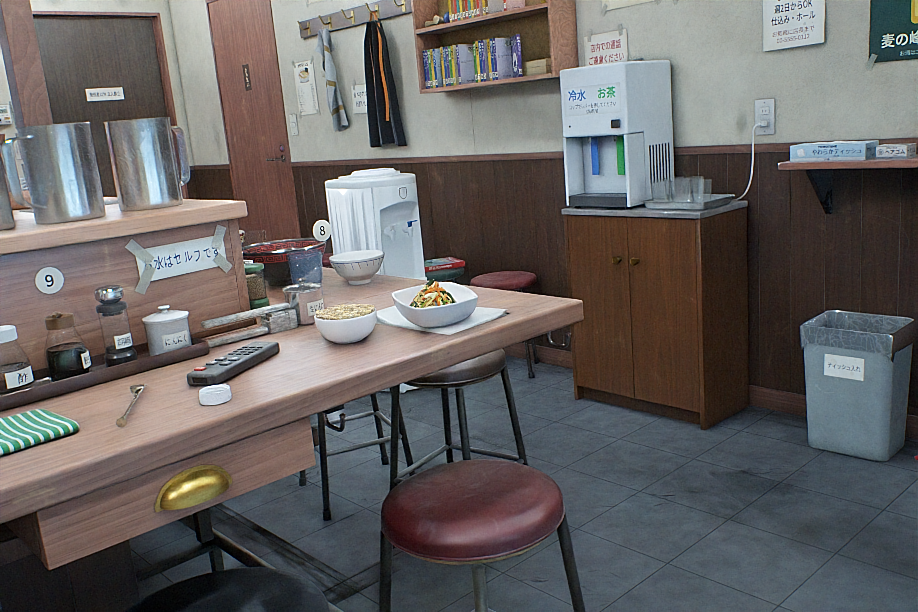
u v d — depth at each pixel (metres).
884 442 2.610
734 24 2.931
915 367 2.730
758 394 3.166
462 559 1.289
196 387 1.205
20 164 5.406
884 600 1.934
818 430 2.745
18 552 1.257
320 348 1.359
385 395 3.700
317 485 2.830
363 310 1.365
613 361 3.241
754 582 2.050
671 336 3.019
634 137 3.017
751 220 3.041
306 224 5.236
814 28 2.726
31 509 0.924
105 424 1.080
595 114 3.068
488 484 1.438
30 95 1.458
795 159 2.689
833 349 2.641
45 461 0.969
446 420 2.504
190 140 6.148
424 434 3.202
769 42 2.845
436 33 3.970
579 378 3.390
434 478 1.483
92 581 1.624
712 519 2.371
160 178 1.500
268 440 1.131
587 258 3.227
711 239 2.896
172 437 1.027
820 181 2.731
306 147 5.054
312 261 1.914
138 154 1.477
